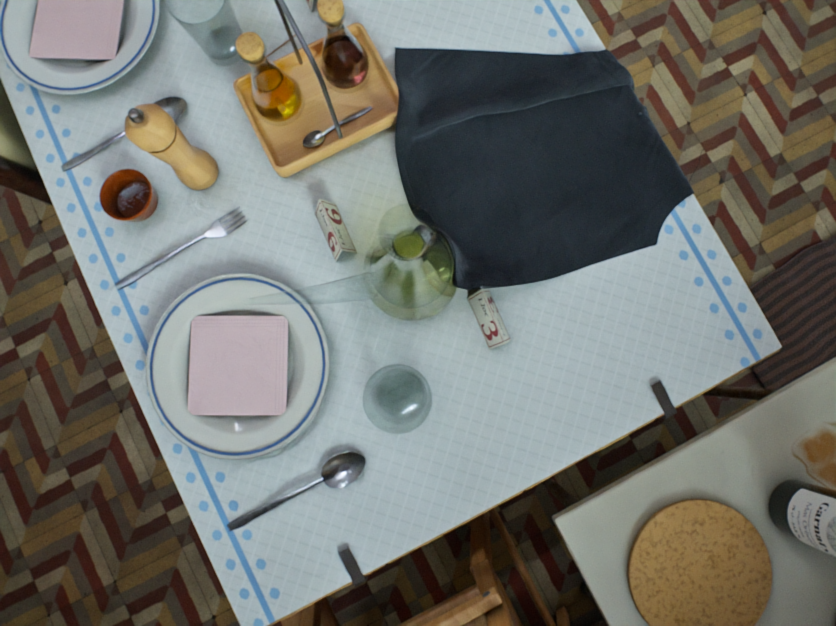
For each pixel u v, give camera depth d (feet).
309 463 2.272
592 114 2.446
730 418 2.434
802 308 4.800
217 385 2.255
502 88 2.450
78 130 2.453
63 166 2.426
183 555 4.582
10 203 4.961
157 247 2.386
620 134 2.435
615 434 2.283
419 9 2.519
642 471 2.372
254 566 2.222
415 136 2.399
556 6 2.520
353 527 2.240
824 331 4.777
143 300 2.357
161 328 2.270
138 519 4.619
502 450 2.277
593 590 2.307
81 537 4.600
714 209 4.935
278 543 2.233
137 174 2.323
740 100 5.066
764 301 4.808
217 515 2.247
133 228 2.396
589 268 2.369
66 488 4.651
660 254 2.376
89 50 2.433
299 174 2.424
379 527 2.240
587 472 4.657
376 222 2.396
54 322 4.826
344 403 2.302
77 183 2.422
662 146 2.422
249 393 2.251
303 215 2.401
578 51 2.492
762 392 2.978
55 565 4.571
